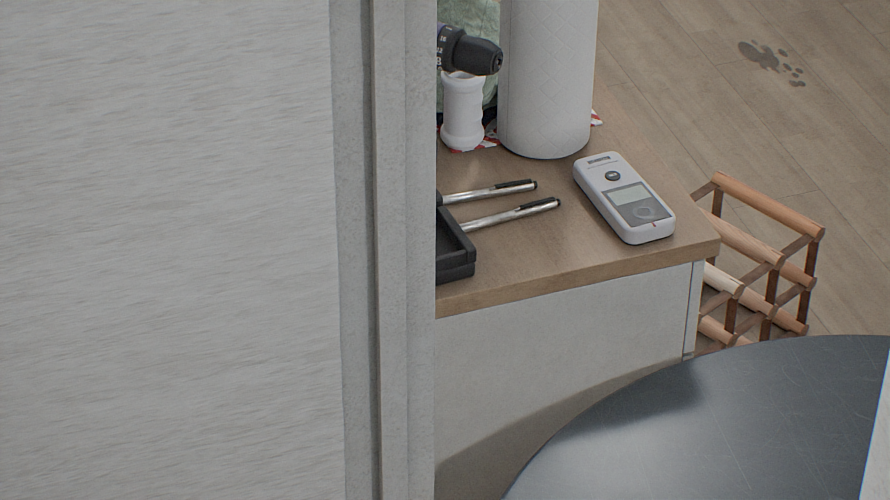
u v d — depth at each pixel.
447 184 2.319
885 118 3.990
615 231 2.243
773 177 3.825
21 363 1.702
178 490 1.862
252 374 1.804
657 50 4.187
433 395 1.968
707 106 4.019
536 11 2.223
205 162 1.638
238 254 1.711
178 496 1.867
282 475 1.899
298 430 1.869
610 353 2.297
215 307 1.739
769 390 2.243
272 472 1.891
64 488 1.810
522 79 2.289
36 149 1.572
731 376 2.261
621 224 2.223
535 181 2.308
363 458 1.989
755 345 2.305
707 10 4.319
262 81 1.608
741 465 2.146
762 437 2.181
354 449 1.976
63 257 1.647
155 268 1.689
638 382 2.252
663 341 2.316
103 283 1.679
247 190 1.671
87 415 1.765
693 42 4.214
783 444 2.173
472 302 2.169
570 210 2.280
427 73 1.718
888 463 0.795
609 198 2.258
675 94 4.054
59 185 1.601
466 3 2.467
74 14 1.509
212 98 1.601
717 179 3.404
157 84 1.574
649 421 2.200
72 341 1.706
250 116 1.625
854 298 3.533
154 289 1.702
